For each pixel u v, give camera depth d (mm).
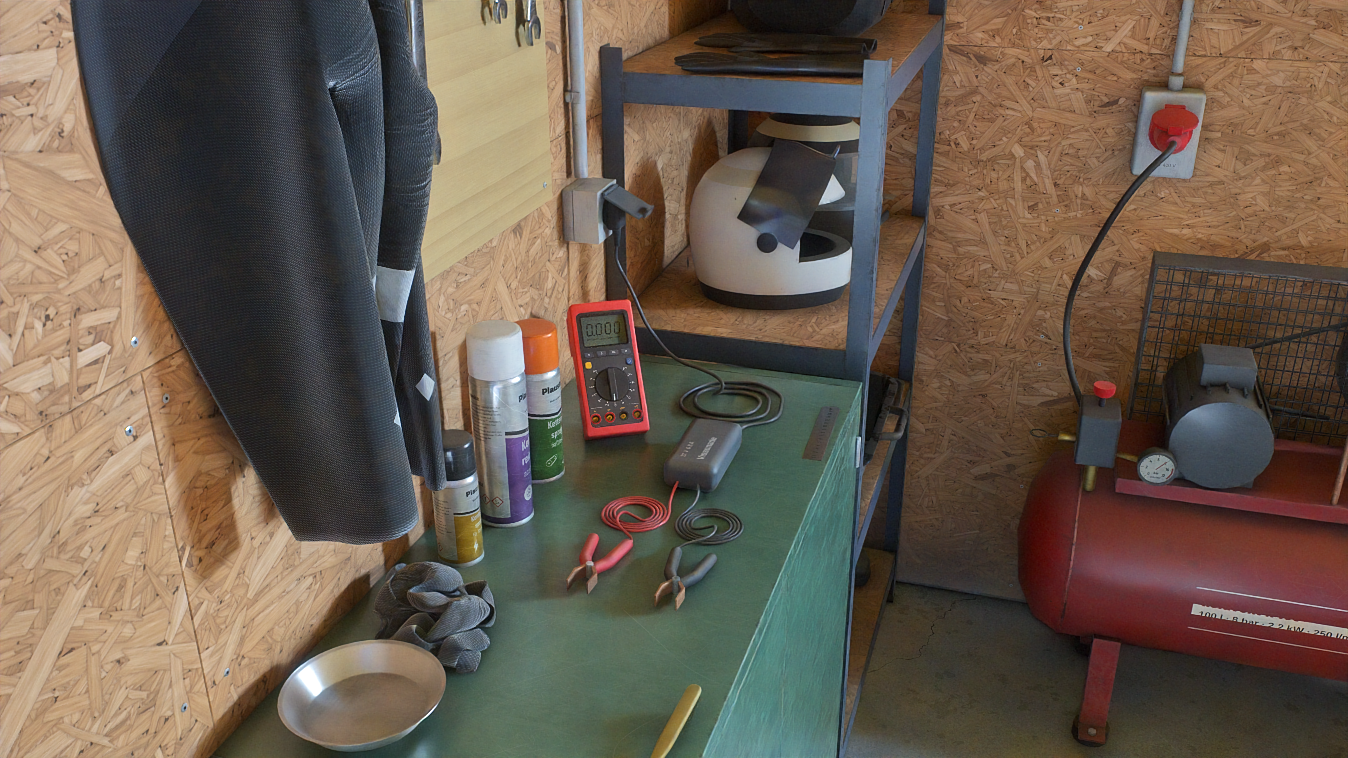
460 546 1331
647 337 1924
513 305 1575
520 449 1389
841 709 2101
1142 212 2381
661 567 1343
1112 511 2231
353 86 908
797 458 1578
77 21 822
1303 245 2315
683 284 2103
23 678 852
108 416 899
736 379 1807
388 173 980
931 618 2776
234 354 989
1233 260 2297
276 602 1141
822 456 1580
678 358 1764
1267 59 2206
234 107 915
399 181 985
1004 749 2378
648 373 1828
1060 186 2409
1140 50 2265
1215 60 2233
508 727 1103
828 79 1694
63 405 856
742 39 1960
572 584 1306
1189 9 2189
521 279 1589
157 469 958
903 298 2603
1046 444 2638
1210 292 2403
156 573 973
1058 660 2634
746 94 1716
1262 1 2171
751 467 1555
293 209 926
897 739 2405
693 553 1369
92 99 841
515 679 1165
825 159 2371
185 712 1030
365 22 888
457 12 1301
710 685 1156
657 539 1397
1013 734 2417
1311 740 2399
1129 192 2112
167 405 960
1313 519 2118
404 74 947
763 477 1531
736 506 1465
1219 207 2334
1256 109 2245
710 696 1142
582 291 1809
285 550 1144
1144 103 2241
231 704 1093
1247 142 2272
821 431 1647
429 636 1177
